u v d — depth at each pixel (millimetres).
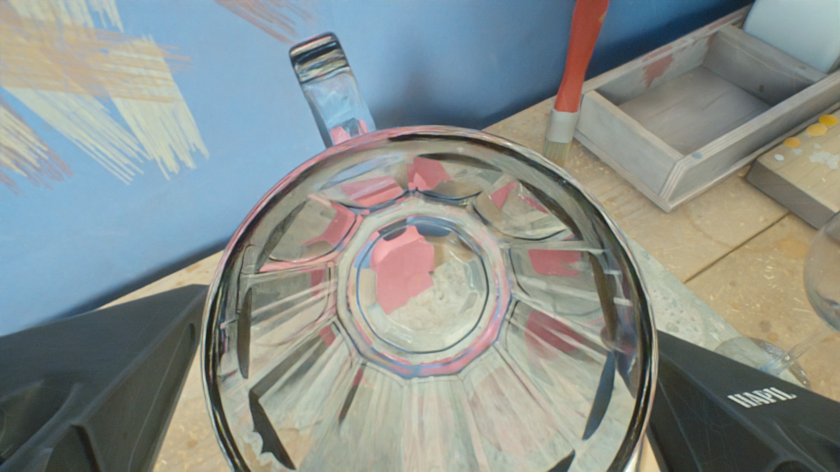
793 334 415
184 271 472
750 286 442
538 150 551
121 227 458
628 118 491
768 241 470
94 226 443
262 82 435
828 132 508
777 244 467
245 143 467
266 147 483
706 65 603
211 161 461
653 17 679
